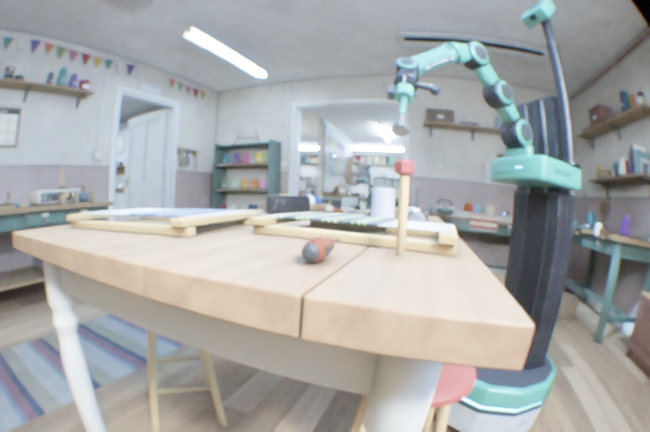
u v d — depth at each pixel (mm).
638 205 1235
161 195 4000
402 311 194
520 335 157
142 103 4821
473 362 174
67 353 572
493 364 167
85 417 603
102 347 1448
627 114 1086
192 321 375
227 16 2227
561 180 665
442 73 3039
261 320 241
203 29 2449
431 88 702
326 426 1016
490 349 168
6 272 1851
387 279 271
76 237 456
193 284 266
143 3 1813
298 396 1212
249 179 4464
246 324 248
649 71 631
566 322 1729
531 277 897
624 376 821
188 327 380
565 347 1355
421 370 242
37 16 1469
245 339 343
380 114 4830
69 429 802
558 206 750
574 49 1395
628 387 718
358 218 574
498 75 2623
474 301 206
